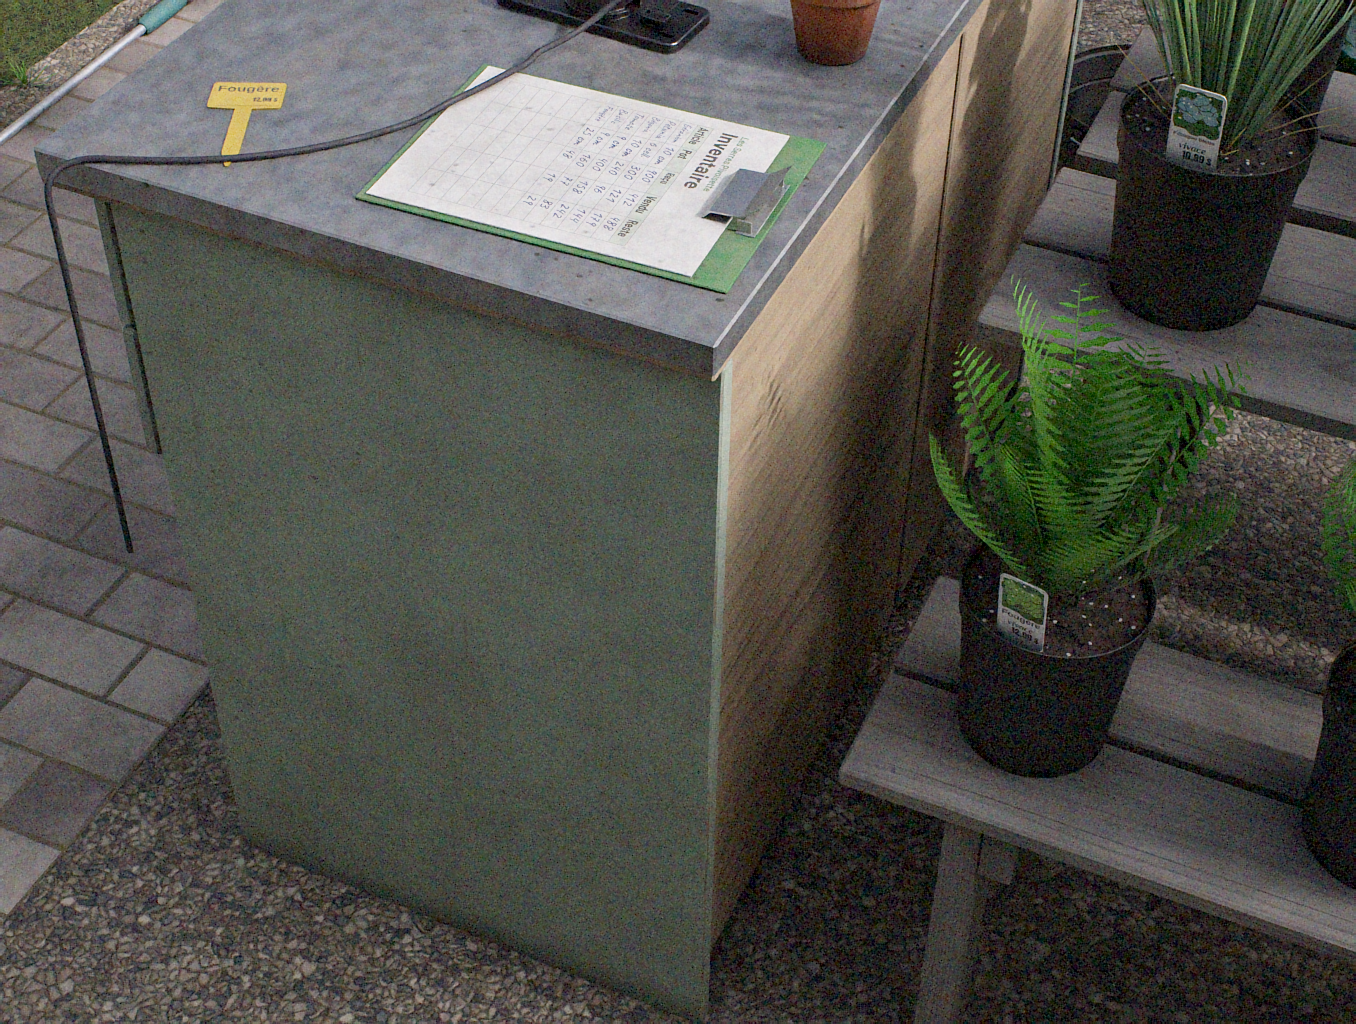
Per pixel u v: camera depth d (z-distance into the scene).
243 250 1.649
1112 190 1.912
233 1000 2.097
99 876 2.211
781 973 2.137
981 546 1.740
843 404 1.898
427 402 1.670
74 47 3.533
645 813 1.898
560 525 1.696
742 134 1.680
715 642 1.709
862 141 1.685
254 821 2.207
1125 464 1.587
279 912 2.181
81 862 2.224
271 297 1.670
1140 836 1.716
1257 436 2.815
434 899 2.151
